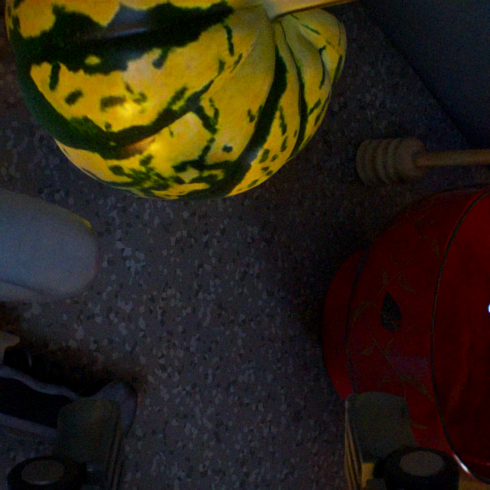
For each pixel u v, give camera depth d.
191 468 0.481
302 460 0.531
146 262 0.465
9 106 0.418
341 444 0.551
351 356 0.505
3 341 0.400
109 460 0.257
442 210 0.499
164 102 0.363
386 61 0.578
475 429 0.565
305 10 0.385
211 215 0.491
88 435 0.260
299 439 0.530
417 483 0.240
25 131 0.423
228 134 0.376
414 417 0.486
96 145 0.377
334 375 0.542
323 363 0.542
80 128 0.373
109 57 0.358
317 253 0.539
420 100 0.598
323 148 0.543
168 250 0.473
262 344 0.512
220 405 0.494
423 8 0.557
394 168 0.547
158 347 0.469
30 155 0.425
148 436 0.465
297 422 0.529
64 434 0.263
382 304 0.490
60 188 0.435
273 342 0.518
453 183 0.619
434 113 0.607
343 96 0.554
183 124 0.370
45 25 0.364
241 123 0.376
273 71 0.380
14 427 0.410
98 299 0.447
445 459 0.248
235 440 0.500
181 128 0.371
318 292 0.539
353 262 0.549
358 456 0.255
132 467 0.459
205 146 0.375
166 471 0.472
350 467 0.267
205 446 0.487
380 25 0.580
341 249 0.552
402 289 0.485
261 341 0.512
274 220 0.518
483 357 0.583
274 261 0.518
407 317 0.480
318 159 0.540
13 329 0.419
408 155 0.544
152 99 0.362
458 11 0.550
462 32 0.561
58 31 0.362
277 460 0.519
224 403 0.496
